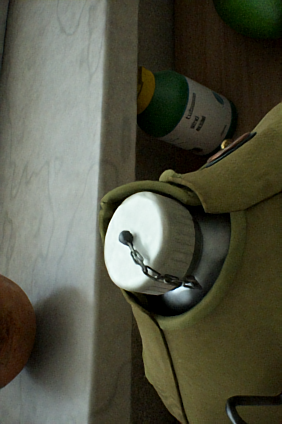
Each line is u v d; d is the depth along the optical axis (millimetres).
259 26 395
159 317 190
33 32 464
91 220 324
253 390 198
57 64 411
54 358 322
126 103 357
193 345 191
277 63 440
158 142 515
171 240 165
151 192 177
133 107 361
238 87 470
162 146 517
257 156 183
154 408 434
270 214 174
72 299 321
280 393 197
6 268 401
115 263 180
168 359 203
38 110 420
